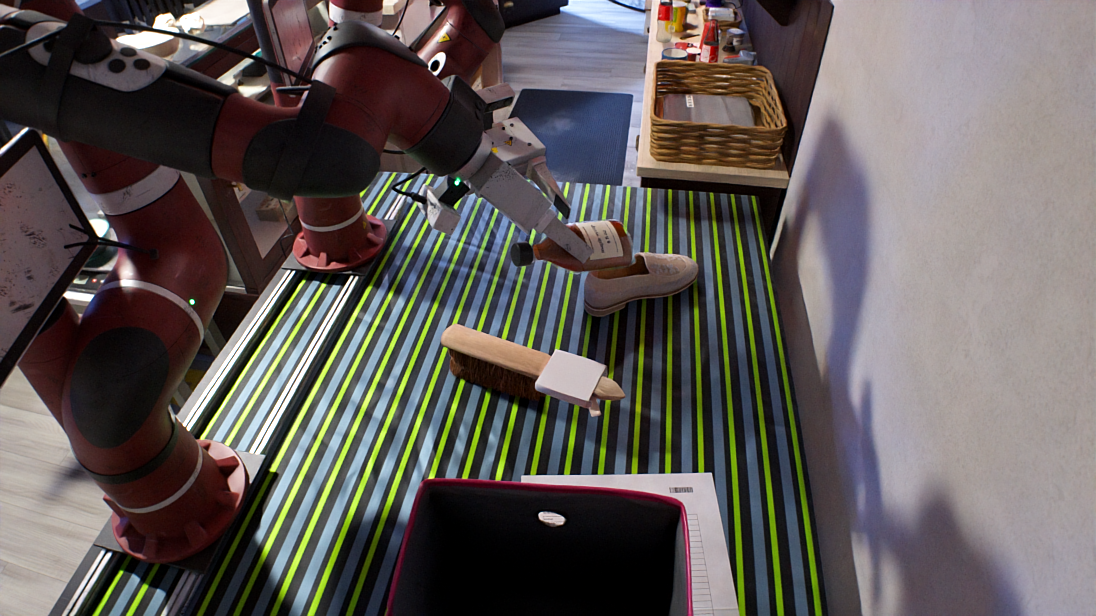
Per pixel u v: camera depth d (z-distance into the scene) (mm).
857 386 932
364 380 1078
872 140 958
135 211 693
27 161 579
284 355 1127
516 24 5035
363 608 780
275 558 832
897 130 859
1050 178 500
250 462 922
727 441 961
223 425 1008
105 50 427
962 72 672
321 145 484
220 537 828
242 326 1192
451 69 898
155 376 642
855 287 985
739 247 1332
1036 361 501
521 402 1033
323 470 941
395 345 1140
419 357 1116
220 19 1640
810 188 1307
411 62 585
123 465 681
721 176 1521
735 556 819
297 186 493
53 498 1840
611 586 738
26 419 2083
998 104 592
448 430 994
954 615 570
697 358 1095
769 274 1262
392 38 575
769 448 948
